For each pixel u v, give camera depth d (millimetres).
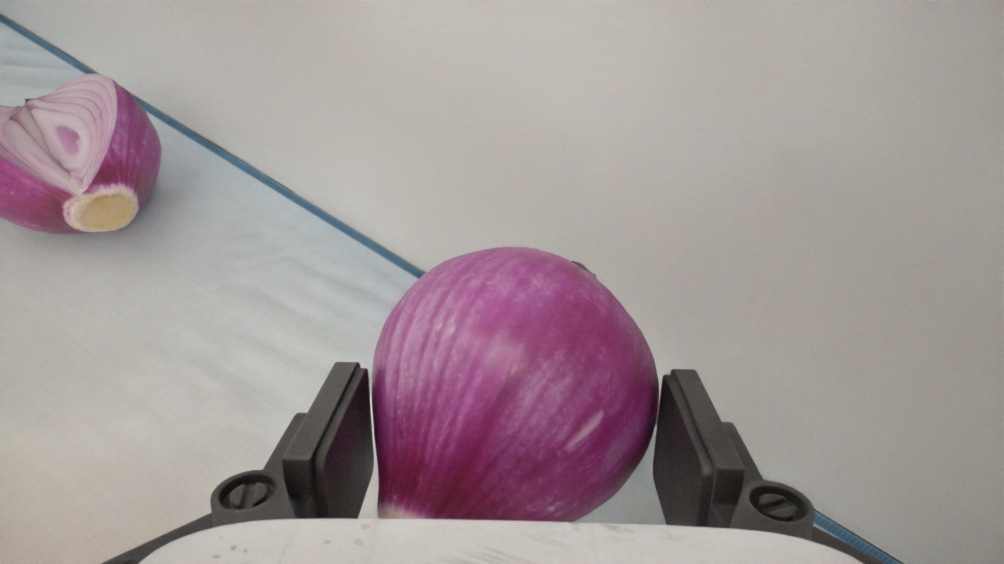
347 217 313
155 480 224
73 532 210
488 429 134
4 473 220
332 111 273
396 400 144
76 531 210
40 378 244
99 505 216
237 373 255
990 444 188
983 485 197
